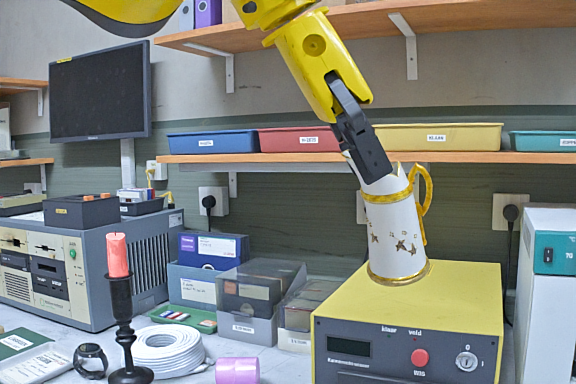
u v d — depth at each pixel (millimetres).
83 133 1437
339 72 399
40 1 1625
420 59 1053
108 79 1365
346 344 693
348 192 1167
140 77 1307
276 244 1271
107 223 1059
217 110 1308
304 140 957
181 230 1320
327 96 403
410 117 1080
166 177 1402
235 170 1034
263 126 1250
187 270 1159
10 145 1693
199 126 1341
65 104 1466
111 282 675
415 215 474
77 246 1000
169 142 1110
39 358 867
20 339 930
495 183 1010
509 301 1019
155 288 1215
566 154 729
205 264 1189
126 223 1113
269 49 1219
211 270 1126
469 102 1016
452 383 628
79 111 1437
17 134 1753
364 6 855
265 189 1268
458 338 619
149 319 1128
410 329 649
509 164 992
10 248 1134
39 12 1631
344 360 699
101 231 1035
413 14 872
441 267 948
